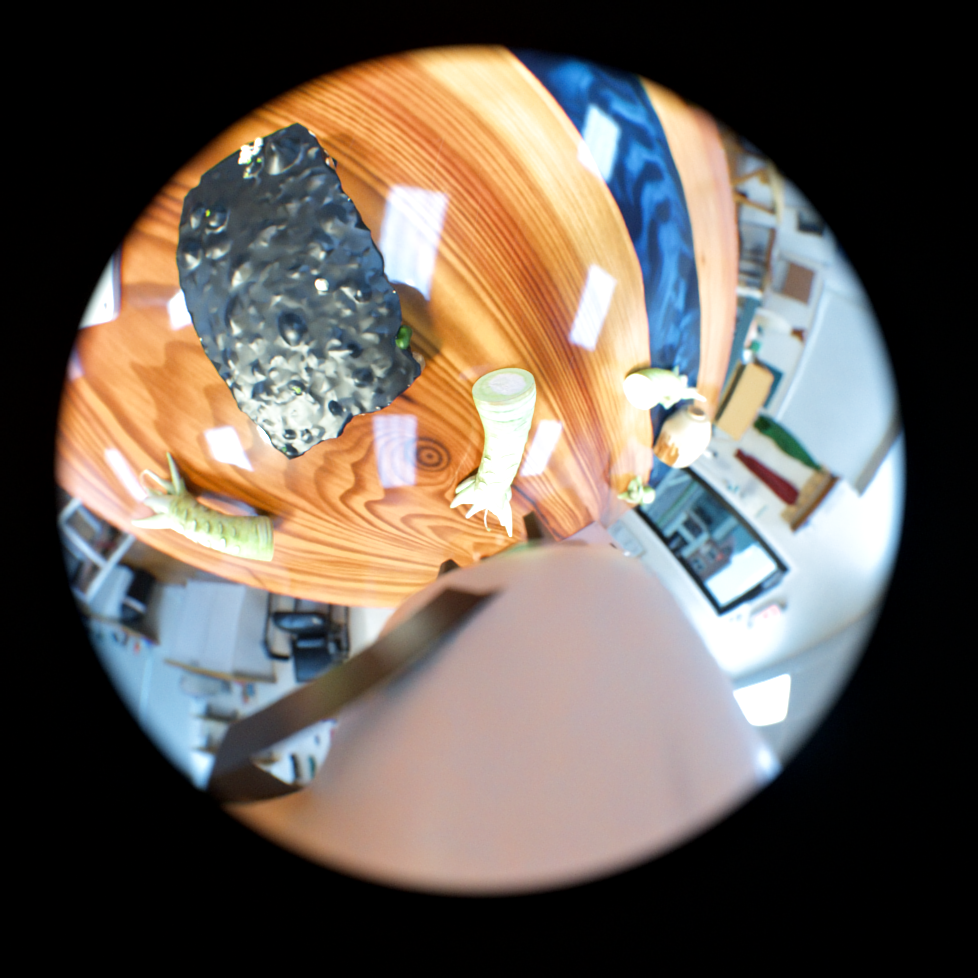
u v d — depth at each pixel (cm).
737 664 73.2
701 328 13.4
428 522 17.9
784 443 68.4
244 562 12.7
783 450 71.4
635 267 8.3
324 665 100.5
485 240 6.3
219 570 11.7
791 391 59.7
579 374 13.2
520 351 10.9
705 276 8.9
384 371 7.5
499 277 7.8
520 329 10.0
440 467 14.4
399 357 7.4
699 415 17.3
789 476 68.9
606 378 14.2
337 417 7.9
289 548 13.9
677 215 5.0
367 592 23.5
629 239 6.9
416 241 5.7
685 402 21.6
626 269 8.4
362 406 8.1
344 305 5.3
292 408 6.7
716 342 15.8
